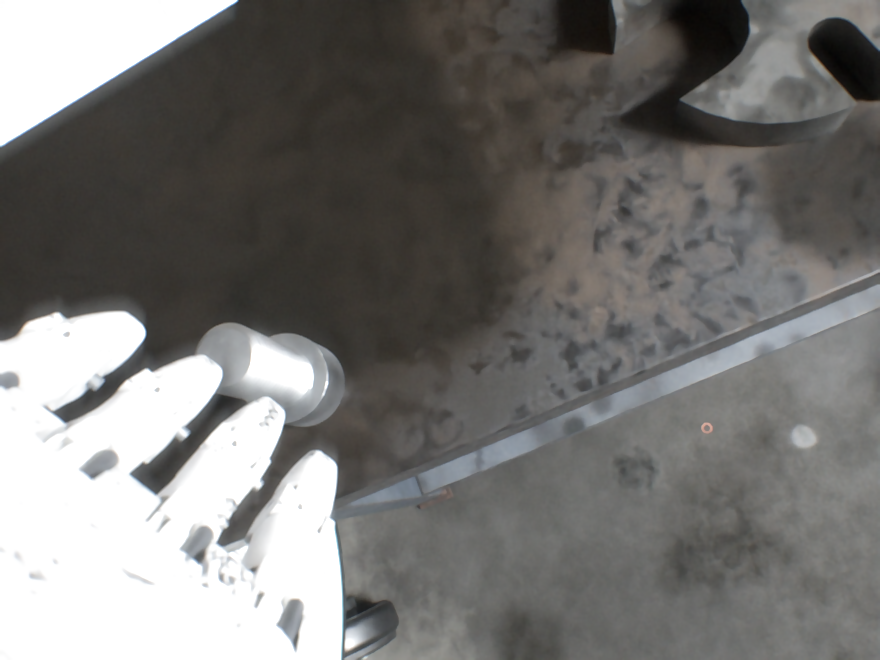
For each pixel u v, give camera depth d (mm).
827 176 255
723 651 1031
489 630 1085
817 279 250
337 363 267
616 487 1091
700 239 258
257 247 285
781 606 1029
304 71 295
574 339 259
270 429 191
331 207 283
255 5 304
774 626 1026
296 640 122
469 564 1106
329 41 296
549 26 281
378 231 278
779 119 243
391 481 279
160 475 275
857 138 256
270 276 282
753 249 255
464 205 274
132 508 113
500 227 271
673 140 266
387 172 282
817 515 1042
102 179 301
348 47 294
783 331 900
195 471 149
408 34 291
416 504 1058
